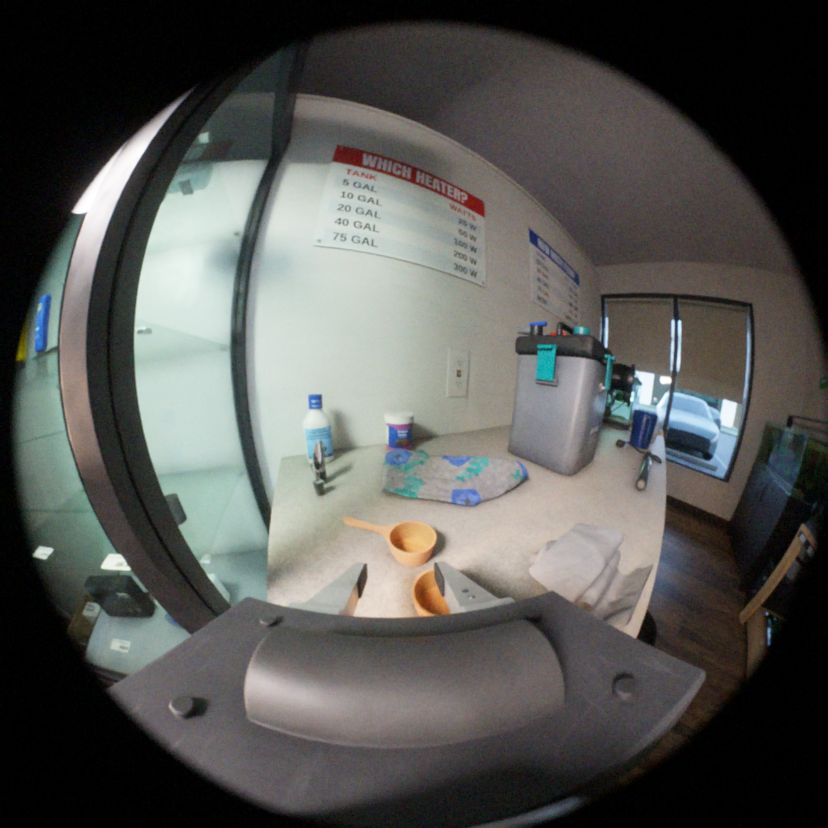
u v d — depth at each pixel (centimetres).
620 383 86.4
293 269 35.9
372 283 46.3
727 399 78.9
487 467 38.1
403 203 41.3
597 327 126.7
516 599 16.1
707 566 53.7
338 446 53.4
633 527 22.7
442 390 65.6
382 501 32.9
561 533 24.7
